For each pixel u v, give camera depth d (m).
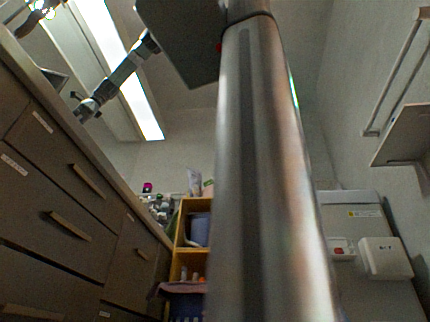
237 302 0.214
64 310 0.733
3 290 0.563
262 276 0.217
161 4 0.623
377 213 1.237
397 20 1.148
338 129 1.973
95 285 0.875
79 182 0.818
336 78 1.963
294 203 0.252
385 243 1.068
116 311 0.997
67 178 0.765
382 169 1.333
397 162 1.036
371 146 1.443
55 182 0.721
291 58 2.323
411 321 0.974
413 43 1.046
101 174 0.971
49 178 0.705
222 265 0.238
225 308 0.215
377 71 1.338
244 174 0.287
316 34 2.143
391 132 0.919
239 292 0.218
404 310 0.996
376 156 1.029
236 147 0.317
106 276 0.941
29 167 0.637
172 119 2.779
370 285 1.058
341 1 1.793
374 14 1.347
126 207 1.117
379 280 1.065
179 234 1.639
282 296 0.203
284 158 0.285
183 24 0.659
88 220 0.853
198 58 0.734
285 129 0.314
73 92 1.055
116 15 1.711
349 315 1.004
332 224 1.230
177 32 0.676
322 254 0.243
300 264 0.216
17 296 0.594
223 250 0.246
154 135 2.561
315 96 2.610
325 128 2.316
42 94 0.651
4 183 0.573
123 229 1.079
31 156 0.644
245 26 0.491
